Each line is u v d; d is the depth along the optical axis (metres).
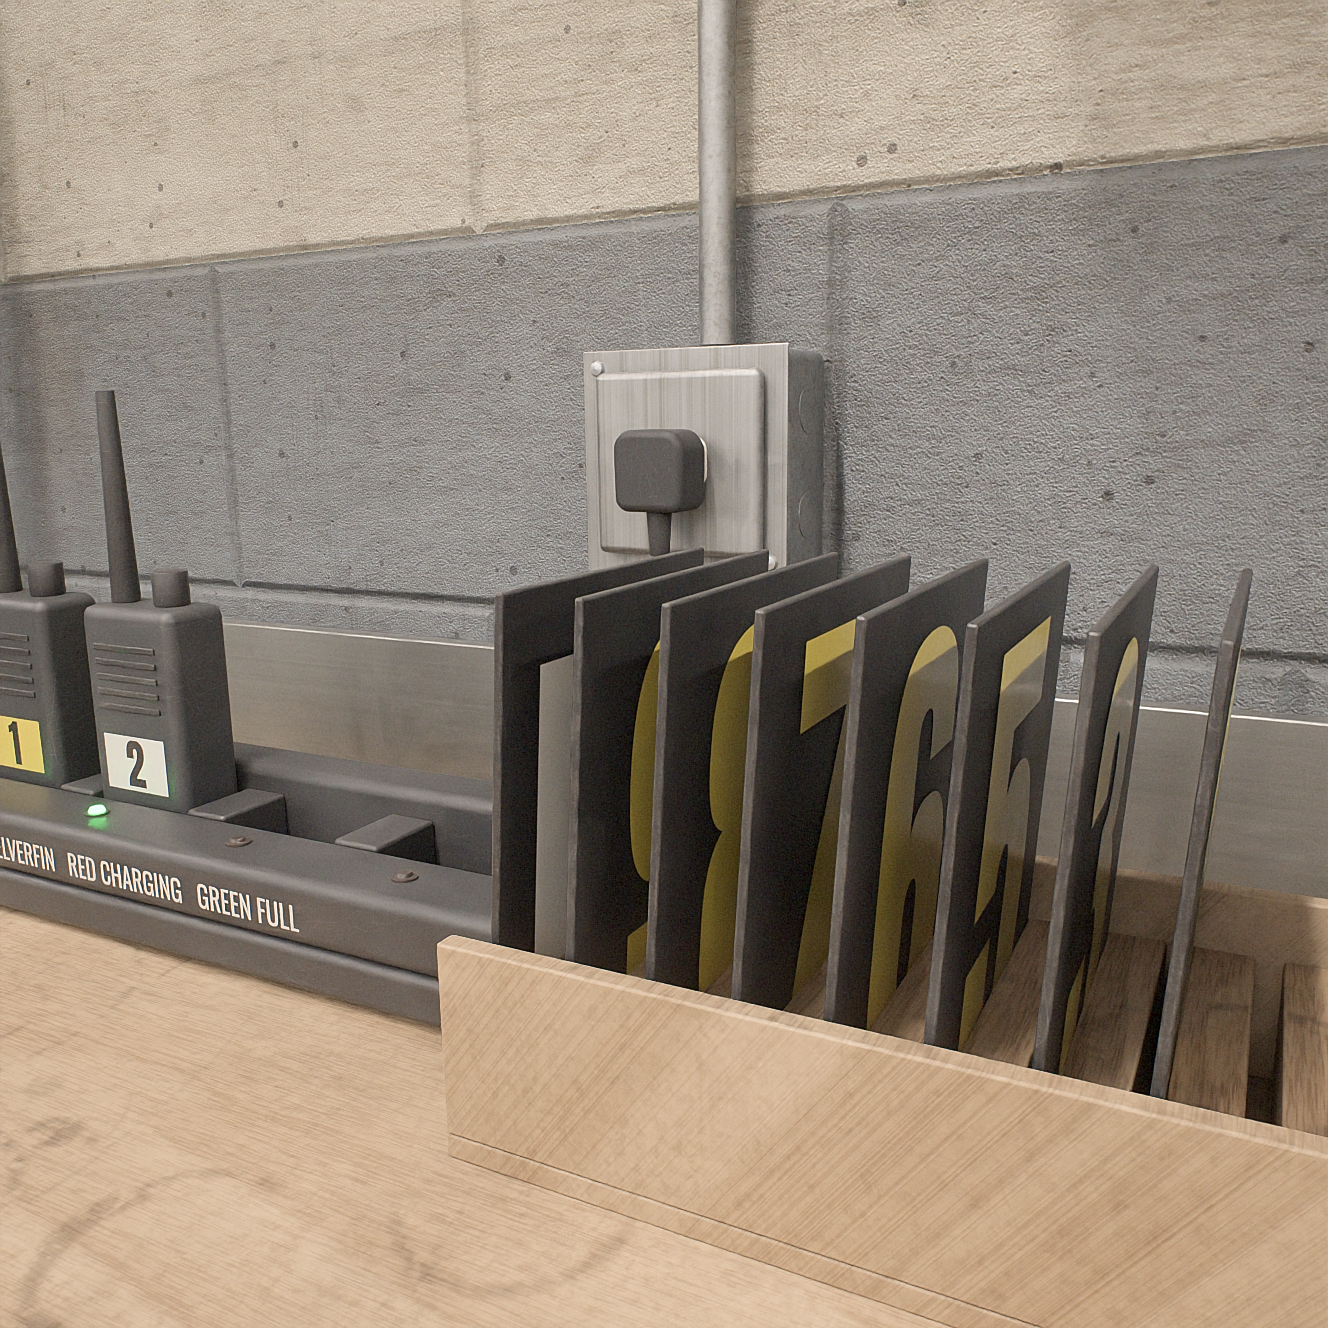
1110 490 0.513
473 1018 0.345
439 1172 0.353
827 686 0.339
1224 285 0.479
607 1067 0.325
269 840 0.494
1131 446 0.506
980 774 0.292
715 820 0.347
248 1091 0.398
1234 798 0.483
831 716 0.348
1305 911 0.366
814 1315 0.295
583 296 0.615
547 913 0.372
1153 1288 0.264
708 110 0.540
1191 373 0.490
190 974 0.484
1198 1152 0.254
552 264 0.620
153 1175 0.354
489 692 0.652
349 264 0.682
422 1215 0.334
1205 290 0.482
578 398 0.628
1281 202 0.464
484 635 0.686
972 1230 0.282
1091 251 0.499
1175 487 0.501
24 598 0.572
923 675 0.331
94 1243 0.325
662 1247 0.320
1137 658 0.338
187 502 0.780
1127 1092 0.265
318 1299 0.303
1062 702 0.508
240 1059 0.418
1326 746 0.463
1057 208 0.502
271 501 0.745
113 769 0.556
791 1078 0.298
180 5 0.705
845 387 0.559
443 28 0.625
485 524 0.671
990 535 0.540
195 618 0.534
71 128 0.766
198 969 0.488
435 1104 0.389
